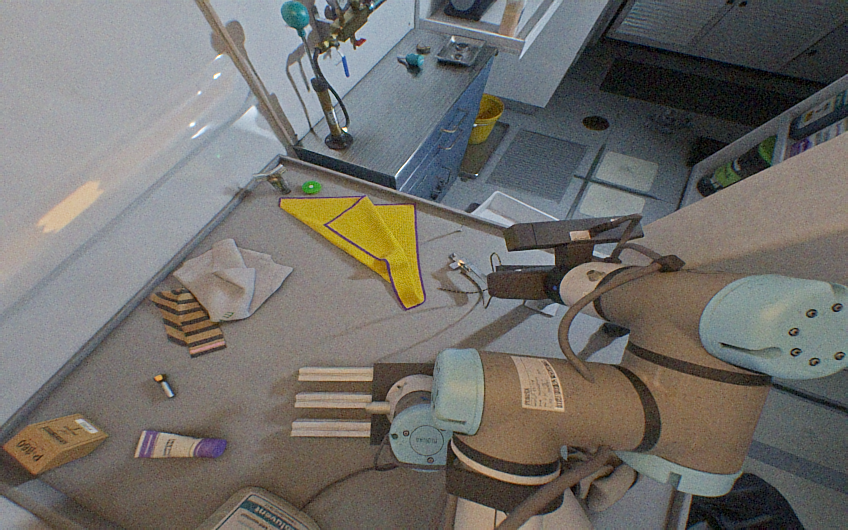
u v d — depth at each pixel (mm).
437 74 907
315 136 814
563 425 152
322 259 688
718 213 257
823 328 124
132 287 626
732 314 133
